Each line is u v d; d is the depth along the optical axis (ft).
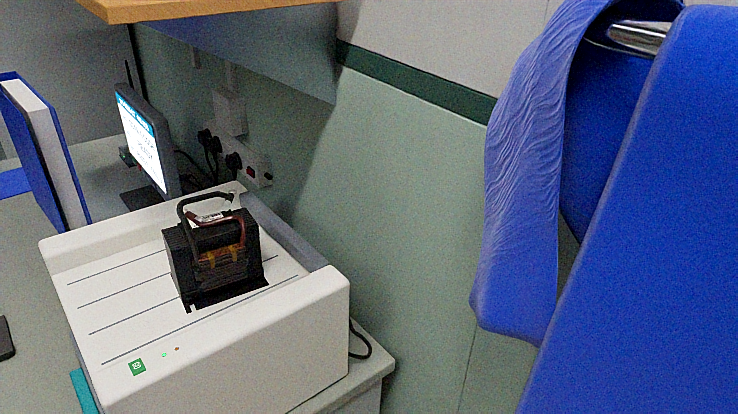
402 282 2.633
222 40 2.044
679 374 1.094
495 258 1.449
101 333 2.094
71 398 2.471
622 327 1.139
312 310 2.185
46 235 3.590
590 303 1.178
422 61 1.993
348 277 3.101
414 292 2.574
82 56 4.840
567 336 1.259
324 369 2.457
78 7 4.640
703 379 1.065
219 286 2.239
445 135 2.025
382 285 2.806
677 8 1.057
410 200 2.349
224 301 2.283
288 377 2.295
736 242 0.918
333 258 3.180
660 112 0.919
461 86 1.880
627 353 1.155
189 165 4.566
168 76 4.663
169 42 4.330
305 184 3.155
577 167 1.314
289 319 2.112
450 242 2.218
